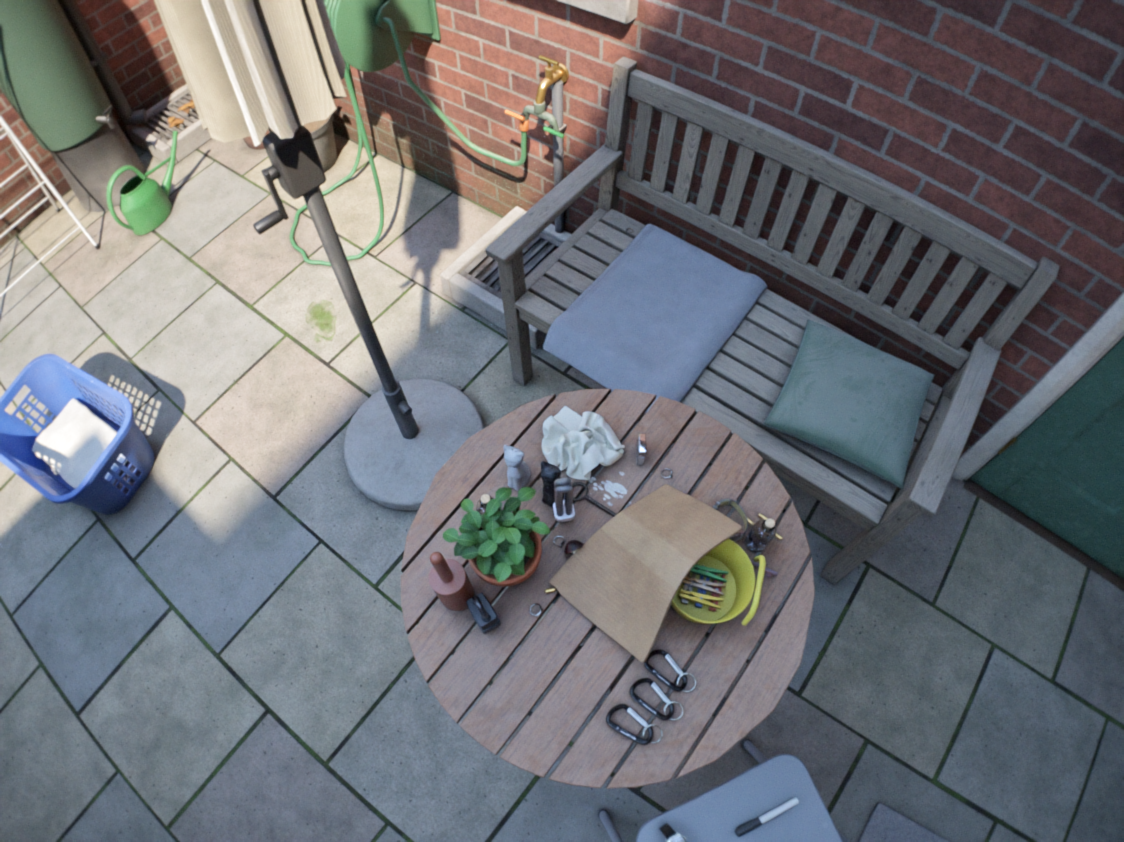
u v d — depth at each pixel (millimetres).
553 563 1121
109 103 2417
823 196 1520
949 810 1494
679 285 1799
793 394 1542
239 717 1621
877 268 1643
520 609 1081
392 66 2245
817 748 1596
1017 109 1123
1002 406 1679
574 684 1020
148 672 1667
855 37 1236
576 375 2172
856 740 1602
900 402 1516
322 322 2284
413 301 2329
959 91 1178
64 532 1870
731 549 1078
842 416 1493
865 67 1273
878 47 1221
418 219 2542
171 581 1806
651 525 1096
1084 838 1421
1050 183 1182
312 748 1591
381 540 1886
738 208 1705
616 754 966
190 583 1805
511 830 1504
